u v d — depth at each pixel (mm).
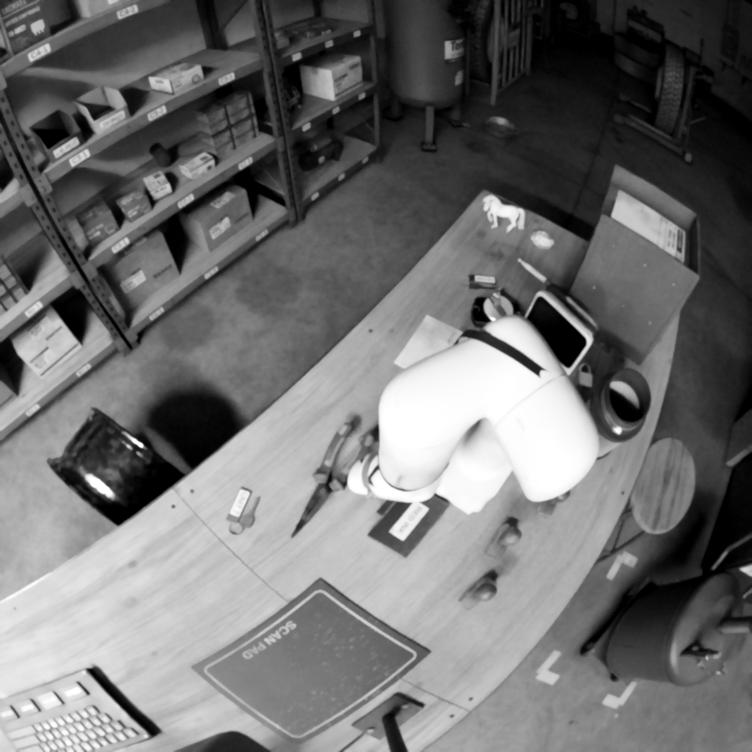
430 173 2822
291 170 2372
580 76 4011
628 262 599
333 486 645
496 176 2710
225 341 2090
